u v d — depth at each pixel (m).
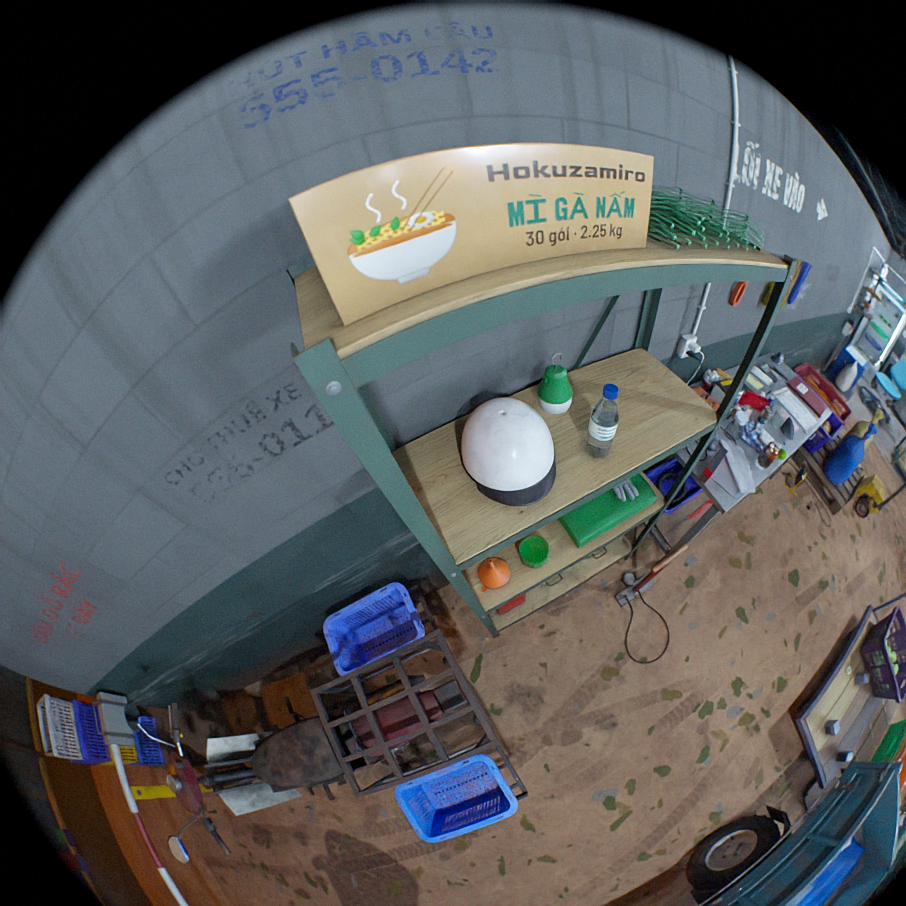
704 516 1.278
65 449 0.282
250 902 0.963
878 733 0.907
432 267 0.251
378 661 1.083
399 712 1.075
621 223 0.262
